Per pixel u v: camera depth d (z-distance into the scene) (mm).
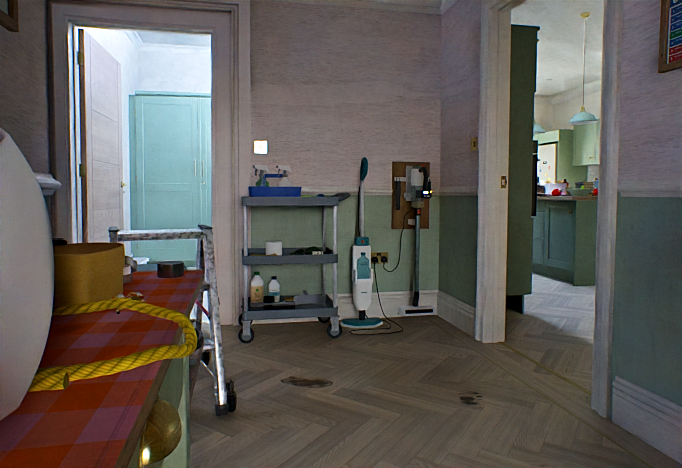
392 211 3528
